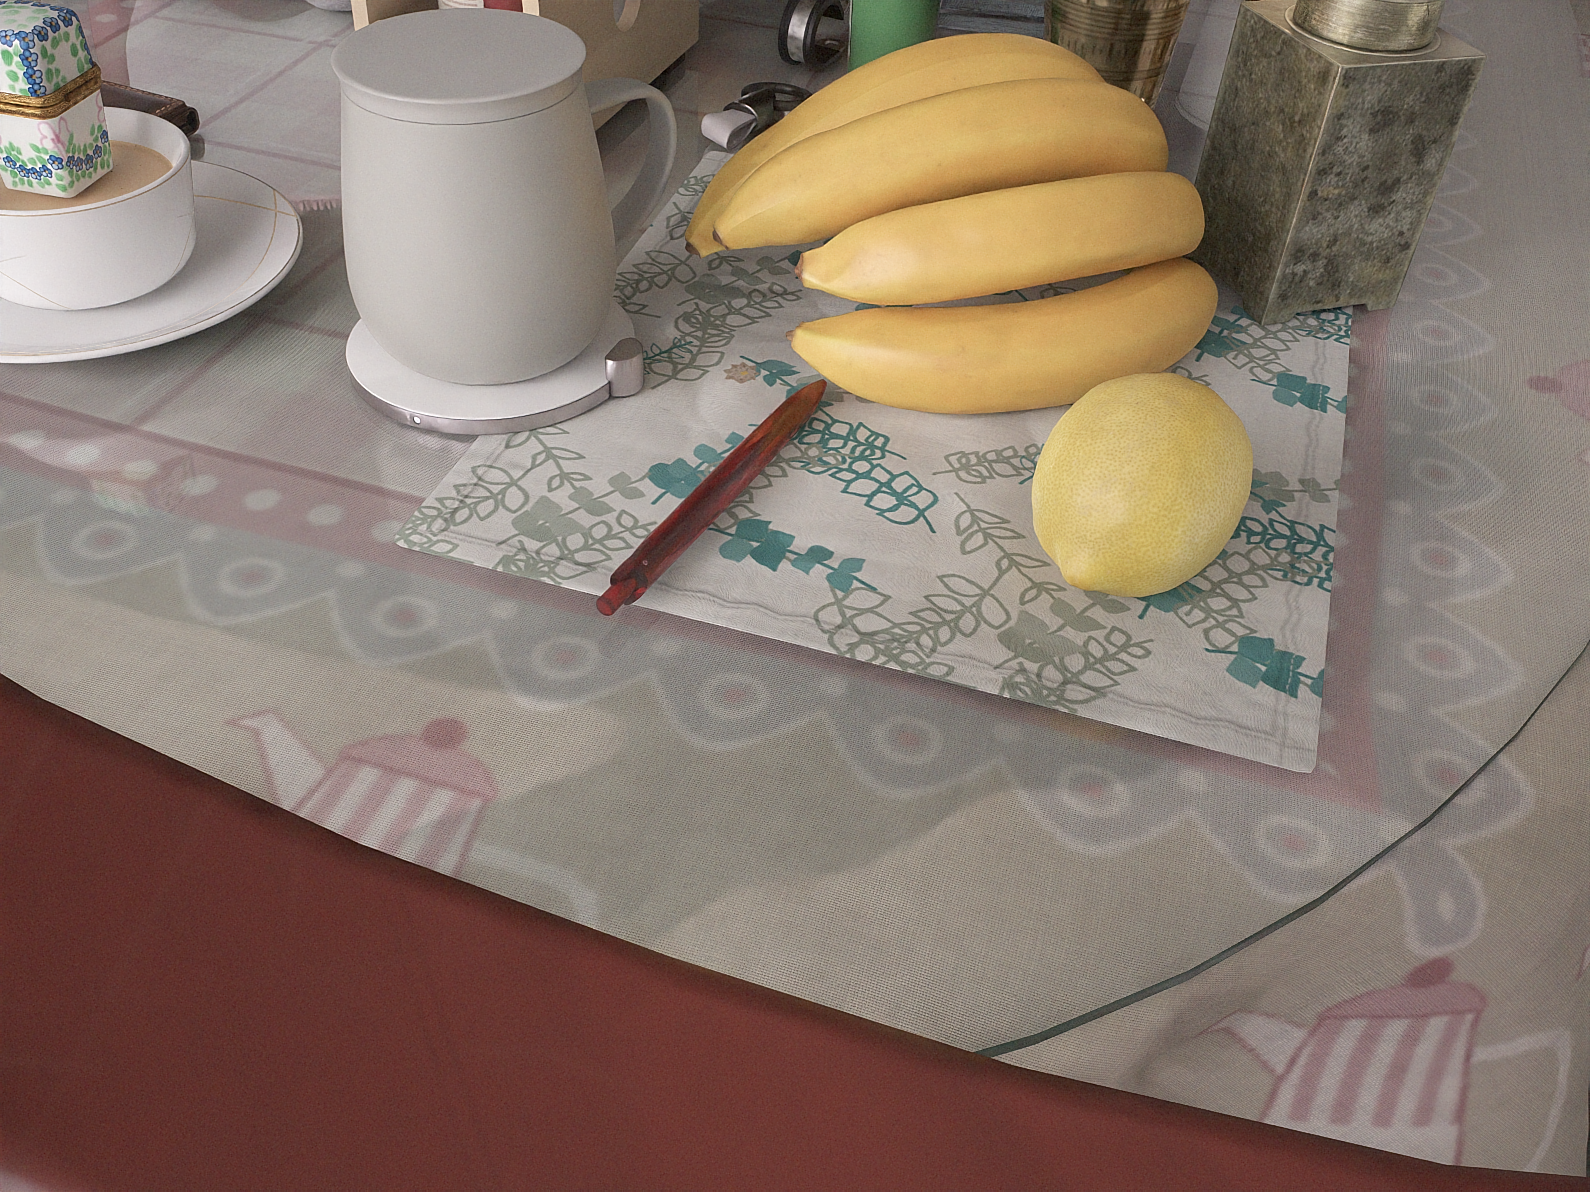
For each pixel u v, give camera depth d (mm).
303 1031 80
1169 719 415
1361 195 553
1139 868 380
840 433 512
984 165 510
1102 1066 349
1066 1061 344
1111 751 413
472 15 491
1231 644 440
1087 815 394
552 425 507
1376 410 549
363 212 470
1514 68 808
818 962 354
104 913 82
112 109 558
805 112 538
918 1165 76
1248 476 430
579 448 498
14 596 439
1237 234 582
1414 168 554
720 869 376
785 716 417
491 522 466
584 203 481
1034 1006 348
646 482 486
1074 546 426
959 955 357
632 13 678
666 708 417
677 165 675
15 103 500
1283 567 468
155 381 526
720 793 395
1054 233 493
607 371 513
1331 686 437
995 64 538
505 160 454
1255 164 565
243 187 596
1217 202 591
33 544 457
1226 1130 76
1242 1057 415
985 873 377
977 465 501
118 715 405
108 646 425
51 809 86
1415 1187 71
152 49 745
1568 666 445
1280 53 541
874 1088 79
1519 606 466
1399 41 524
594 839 381
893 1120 78
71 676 416
